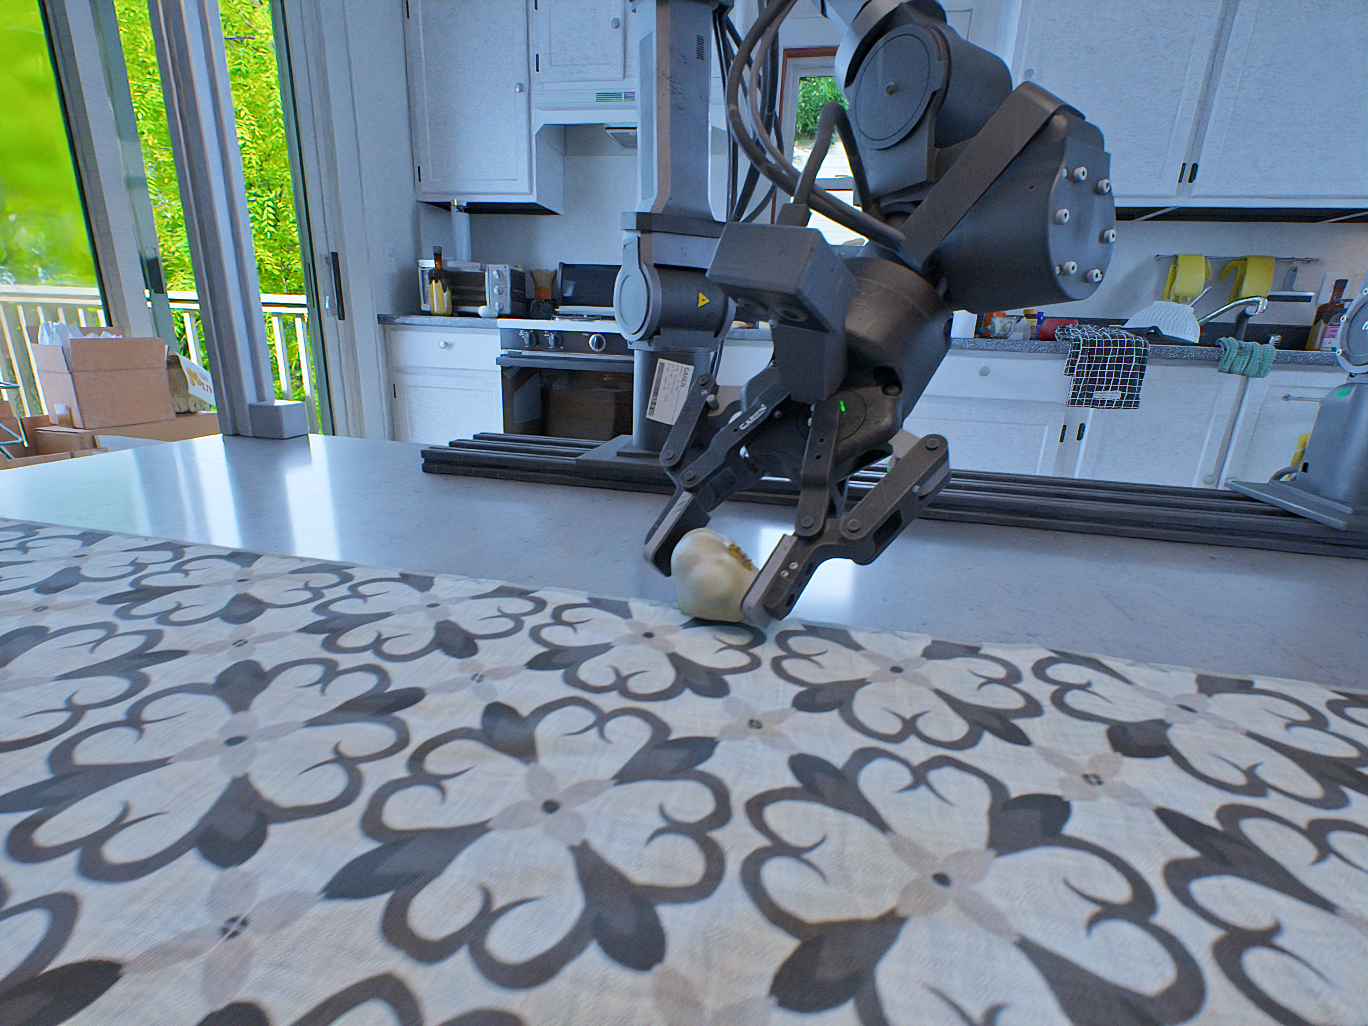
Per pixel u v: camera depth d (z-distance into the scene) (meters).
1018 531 0.447
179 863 0.150
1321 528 0.416
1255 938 0.142
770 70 0.385
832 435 0.272
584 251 2.836
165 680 0.224
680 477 0.300
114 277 1.554
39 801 0.167
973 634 0.287
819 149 0.241
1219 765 0.201
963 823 0.173
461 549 0.366
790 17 2.421
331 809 0.168
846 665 0.253
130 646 0.245
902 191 0.305
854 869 0.156
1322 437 0.478
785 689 0.234
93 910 0.138
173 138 0.594
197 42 0.573
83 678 0.223
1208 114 2.050
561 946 0.134
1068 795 0.185
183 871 0.148
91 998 0.120
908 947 0.137
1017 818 0.175
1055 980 0.131
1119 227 2.430
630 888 0.149
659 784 0.183
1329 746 0.214
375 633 0.263
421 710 0.213
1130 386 1.978
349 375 2.354
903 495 0.250
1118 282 2.480
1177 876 0.158
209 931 0.134
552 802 0.174
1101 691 0.237
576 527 0.415
